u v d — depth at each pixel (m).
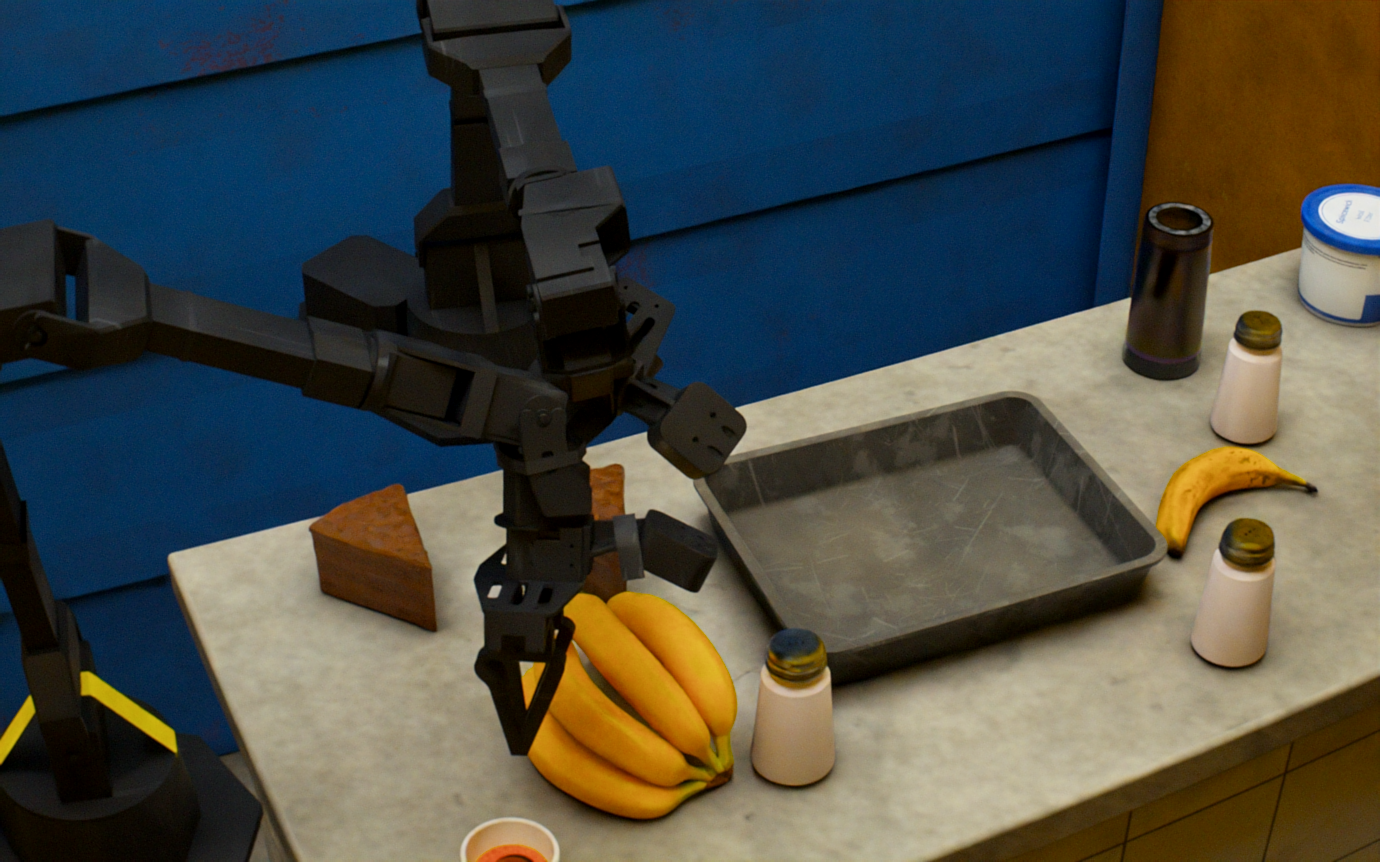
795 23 2.445
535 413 1.225
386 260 1.871
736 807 1.373
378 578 1.513
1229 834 1.558
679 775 1.354
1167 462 1.731
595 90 2.356
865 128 2.560
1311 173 2.436
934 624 1.472
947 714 1.460
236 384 2.307
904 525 1.644
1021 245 2.779
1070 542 1.629
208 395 2.296
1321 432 1.770
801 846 1.343
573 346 1.293
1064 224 2.800
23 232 1.133
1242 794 1.540
